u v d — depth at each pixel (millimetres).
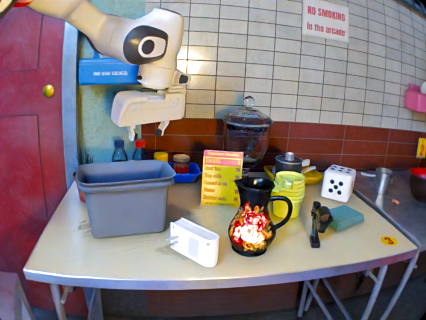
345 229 783
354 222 801
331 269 625
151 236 722
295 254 674
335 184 946
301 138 1217
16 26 913
